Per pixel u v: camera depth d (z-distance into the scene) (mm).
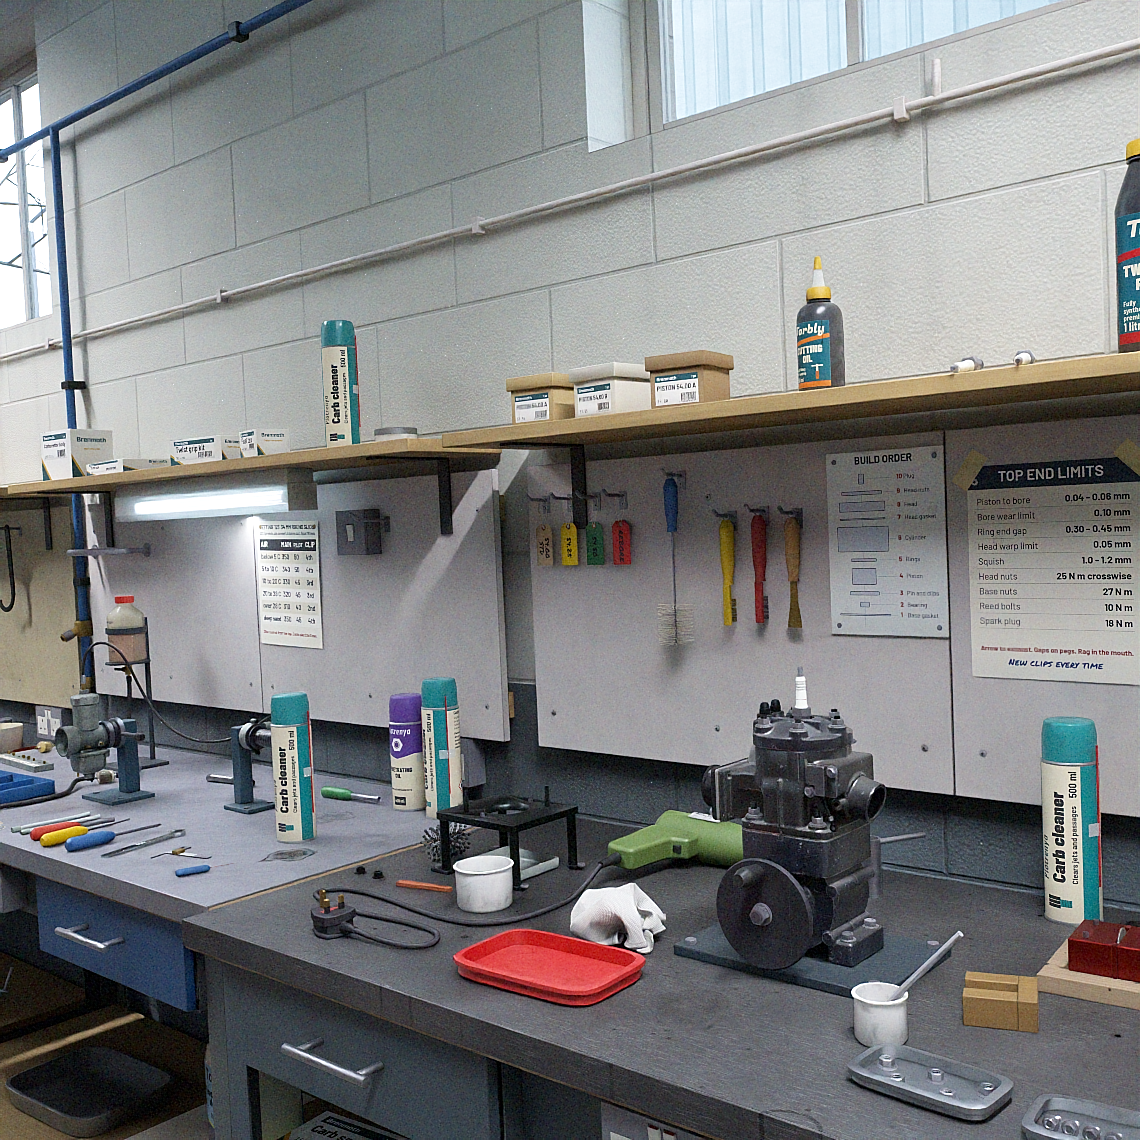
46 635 3251
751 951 1309
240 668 2662
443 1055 1305
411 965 1398
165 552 2835
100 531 3028
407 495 2269
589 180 1983
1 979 3326
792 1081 1072
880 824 1709
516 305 2106
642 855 1681
